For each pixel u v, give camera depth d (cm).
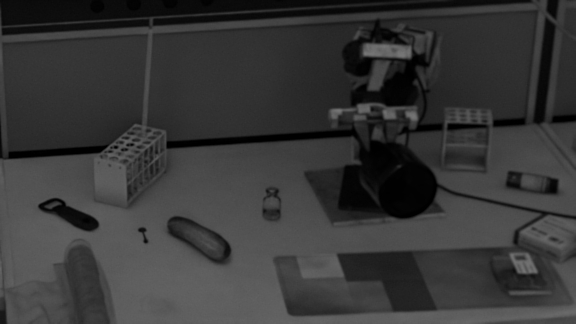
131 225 303.4
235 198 311.9
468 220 300.6
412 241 294.2
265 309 274.7
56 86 324.9
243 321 271.5
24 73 323.0
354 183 306.9
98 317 267.7
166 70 325.2
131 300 278.9
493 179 315.3
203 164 325.7
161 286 282.8
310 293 278.5
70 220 304.3
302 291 279.2
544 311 270.4
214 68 325.9
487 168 317.2
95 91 326.1
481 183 313.9
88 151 332.8
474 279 280.8
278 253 291.9
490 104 334.9
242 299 277.9
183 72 325.7
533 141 330.0
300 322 270.5
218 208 308.4
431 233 296.6
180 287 282.3
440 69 330.1
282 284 281.6
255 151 330.3
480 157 322.7
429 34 305.0
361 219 300.3
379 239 295.3
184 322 271.8
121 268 289.0
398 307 273.4
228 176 320.5
